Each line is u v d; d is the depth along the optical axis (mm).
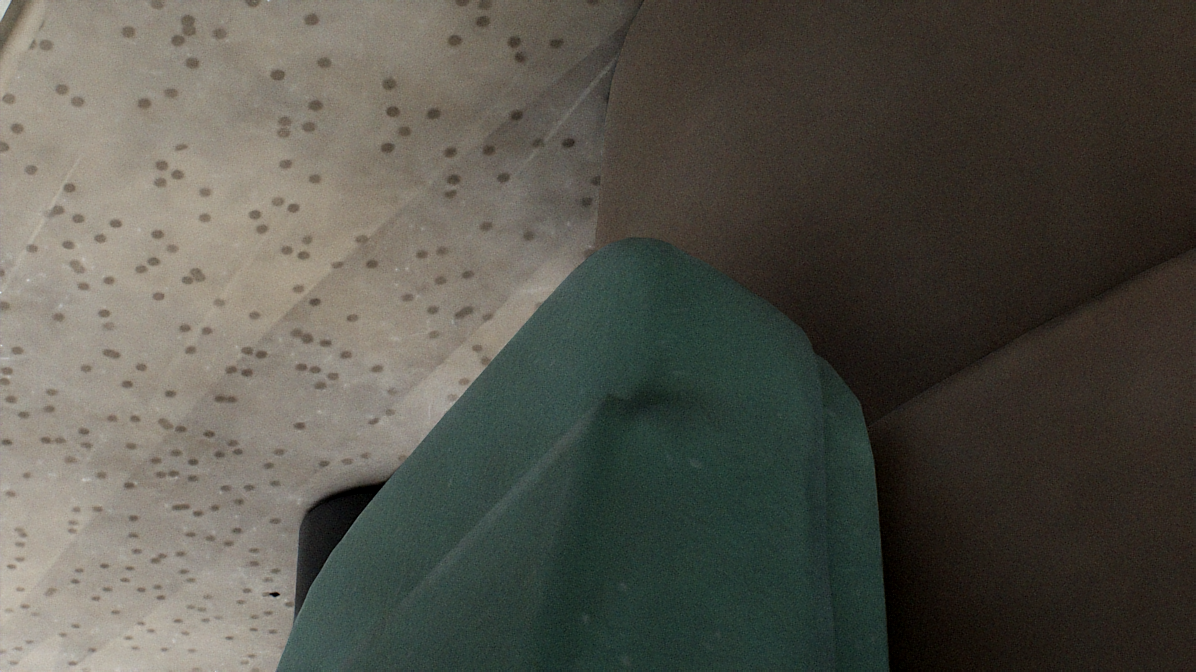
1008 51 88
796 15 105
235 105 141
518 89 146
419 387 175
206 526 189
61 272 153
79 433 172
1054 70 84
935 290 76
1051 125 80
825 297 82
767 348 56
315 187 150
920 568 58
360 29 137
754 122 101
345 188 151
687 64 115
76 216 148
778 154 96
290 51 138
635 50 131
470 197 155
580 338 61
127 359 164
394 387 175
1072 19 88
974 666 54
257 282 159
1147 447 54
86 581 194
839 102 94
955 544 57
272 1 134
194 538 191
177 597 200
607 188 126
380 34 138
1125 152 75
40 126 139
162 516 186
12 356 161
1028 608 53
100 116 139
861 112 92
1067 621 52
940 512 58
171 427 174
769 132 98
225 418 174
